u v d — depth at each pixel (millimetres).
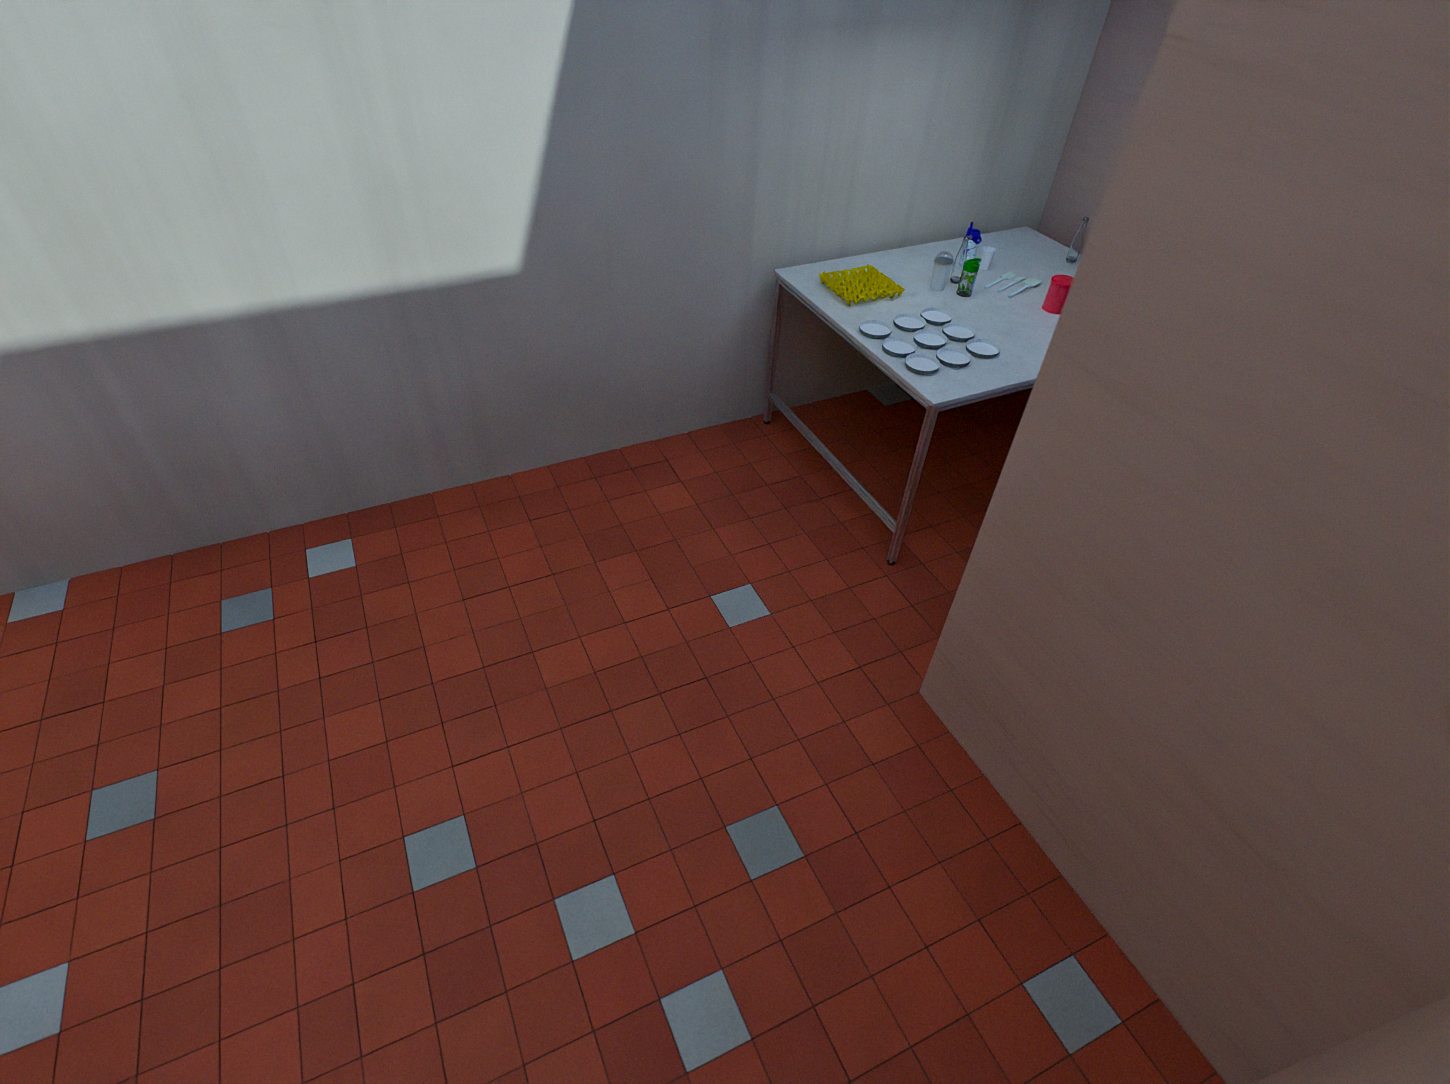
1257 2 1334
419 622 3204
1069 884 2476
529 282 3331
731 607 3314
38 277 2605
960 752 2820
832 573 3481
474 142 2890
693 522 3711
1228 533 1651
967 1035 2157
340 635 3142
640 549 3570
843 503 3845
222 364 3028
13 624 3137
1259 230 1430
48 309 2675
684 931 2340
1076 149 4007
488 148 2923
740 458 4094
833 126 3449
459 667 3040
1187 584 1778
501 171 2995
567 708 2914
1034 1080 2084
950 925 2372
